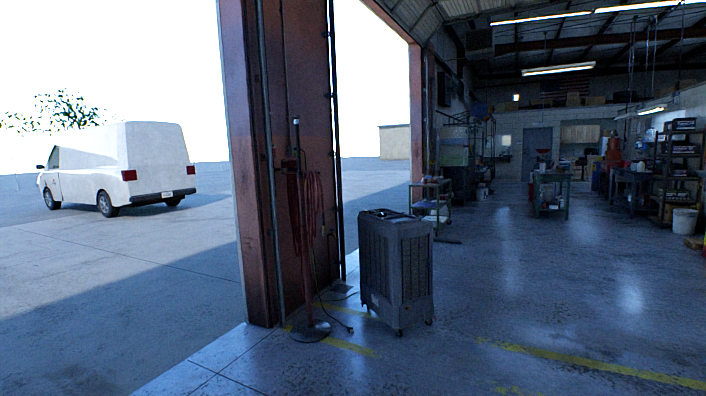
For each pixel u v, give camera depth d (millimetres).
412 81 6598
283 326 2663
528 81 14496
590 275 3448
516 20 8077
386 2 4544
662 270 3467
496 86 14982
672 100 5757
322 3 3221
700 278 3206
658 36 8560
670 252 4005
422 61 6556
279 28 2663
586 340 2313
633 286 3127
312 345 2423
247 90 2380
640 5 6884
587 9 7349
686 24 8427
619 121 9004
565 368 2035
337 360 2235
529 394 1837
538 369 2042
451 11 5809
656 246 4262
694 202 4872
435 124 7517
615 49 11011
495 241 4849
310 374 2101
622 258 3894
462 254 4333
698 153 4908
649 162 6175
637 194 7476
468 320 2679
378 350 2329
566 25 9021
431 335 2489
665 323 2456
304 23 2967
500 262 3973
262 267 2590
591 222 5716
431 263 2489
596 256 4011
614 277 3362
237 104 2446
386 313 2504
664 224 5094
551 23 8875
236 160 2542
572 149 13919
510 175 12445
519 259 4044
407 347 2351
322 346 2405
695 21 8224
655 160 5468
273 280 2709
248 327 2708
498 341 2366
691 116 5139
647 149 6959
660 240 4507
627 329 2414
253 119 2420
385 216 2590
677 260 3727
